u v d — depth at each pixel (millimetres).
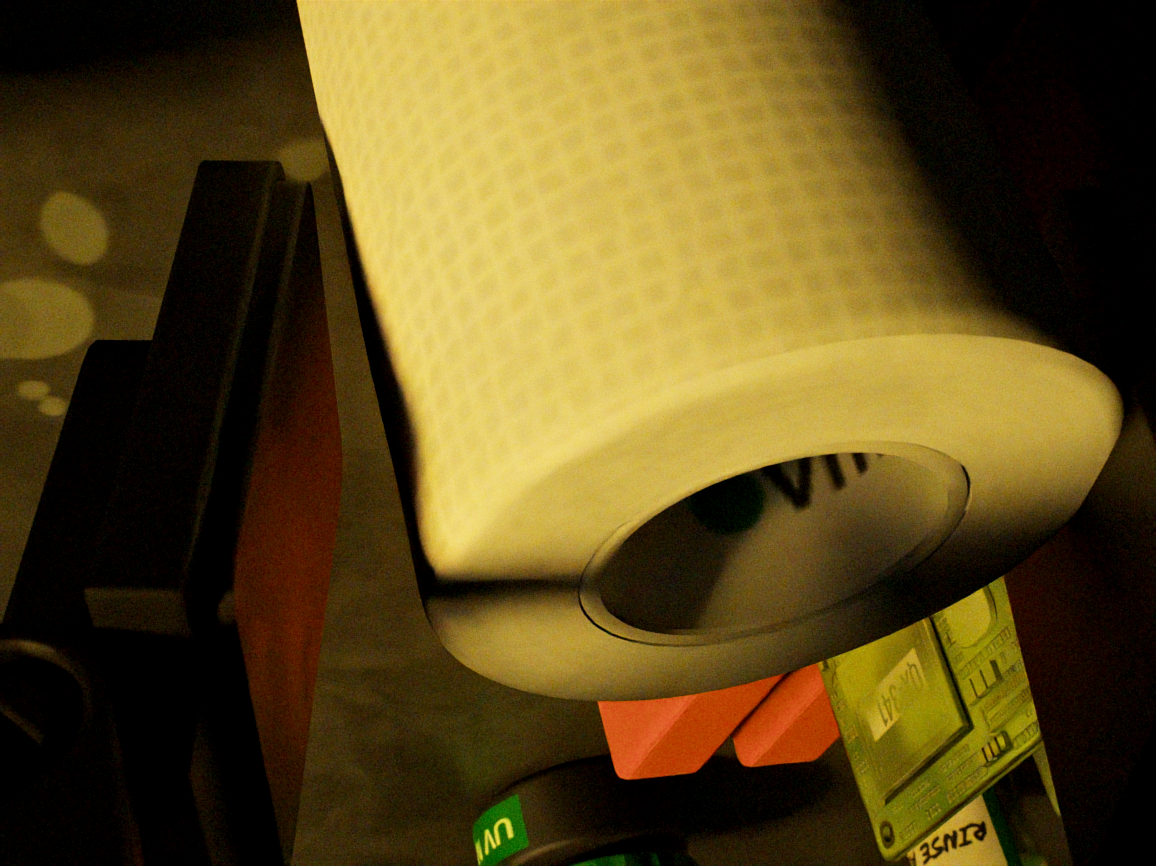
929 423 94
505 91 98
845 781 395
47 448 209
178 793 86
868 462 113
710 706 250
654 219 90
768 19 97
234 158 173
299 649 111
